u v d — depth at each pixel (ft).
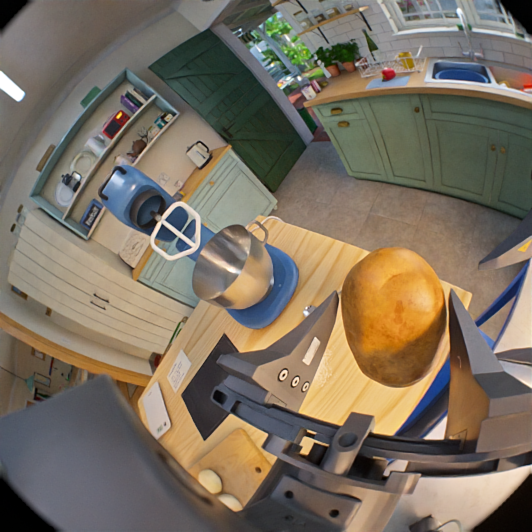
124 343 6.771
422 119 2.553
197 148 5.513
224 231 1.823
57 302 3.852
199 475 1.073
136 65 4.008
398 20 1.904
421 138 2.926
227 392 0.345
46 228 3.298
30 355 8.706
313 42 3.634
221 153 5.495
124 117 4.206
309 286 1.730
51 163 3.408
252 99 6.327
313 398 1.219
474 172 2.471
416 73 2.143
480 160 2.162
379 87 2.572
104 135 4.423
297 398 0.350
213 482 1.003
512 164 1.549
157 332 6.133
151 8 2.663
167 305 6.111
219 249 1.942
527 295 0.572
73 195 4.327
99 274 4.566
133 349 7.075
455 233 3.291
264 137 7.083
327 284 1.633
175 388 2.059
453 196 3.567
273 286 1.815
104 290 4.754
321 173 7.065
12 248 2.791
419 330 0.275
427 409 1.720
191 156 5.578
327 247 1.808
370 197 5.263
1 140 1.533
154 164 5.767
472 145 2.100
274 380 0.300
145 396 2.245
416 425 1.638
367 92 2.782
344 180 6.196
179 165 6.271
